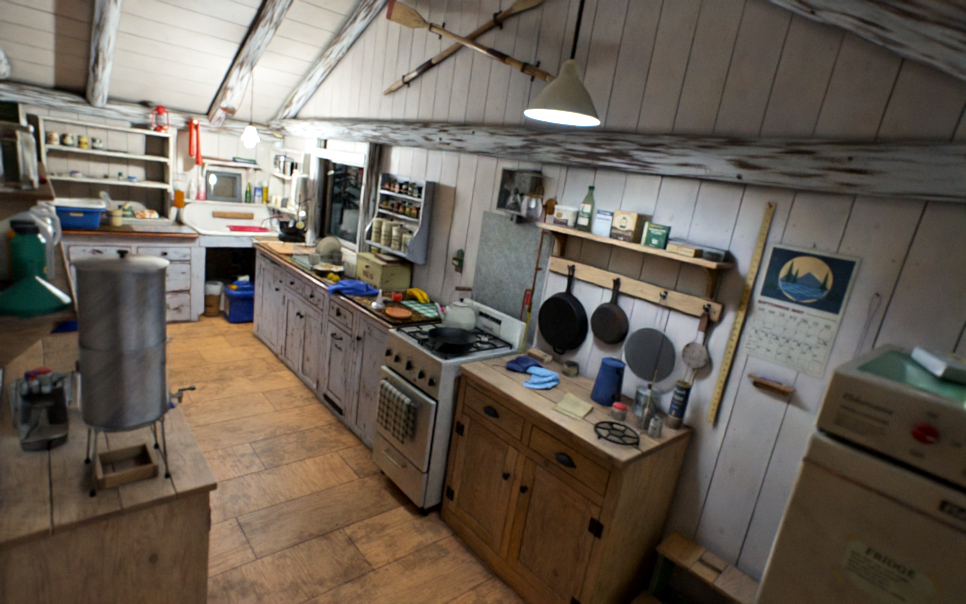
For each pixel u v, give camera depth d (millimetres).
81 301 1316
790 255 1844
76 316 1496
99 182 4715
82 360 1360
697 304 2103
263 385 3924
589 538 1966
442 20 3315
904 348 1532
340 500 2749
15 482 1428
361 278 3783
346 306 3409
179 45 4068
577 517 2015
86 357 1348
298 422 3471
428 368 2556
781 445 1905
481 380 2373
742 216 1970
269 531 2452
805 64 1786
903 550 1130
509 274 2962
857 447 1199
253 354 4466
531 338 2855
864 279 1689
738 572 2001
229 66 4427
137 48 4027
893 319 1638
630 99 2310
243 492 2698
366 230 3886
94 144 4412
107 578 1421
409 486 2709
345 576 2256
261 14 3784
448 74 3296
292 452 3119
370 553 2409
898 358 1395
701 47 2055
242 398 3679
